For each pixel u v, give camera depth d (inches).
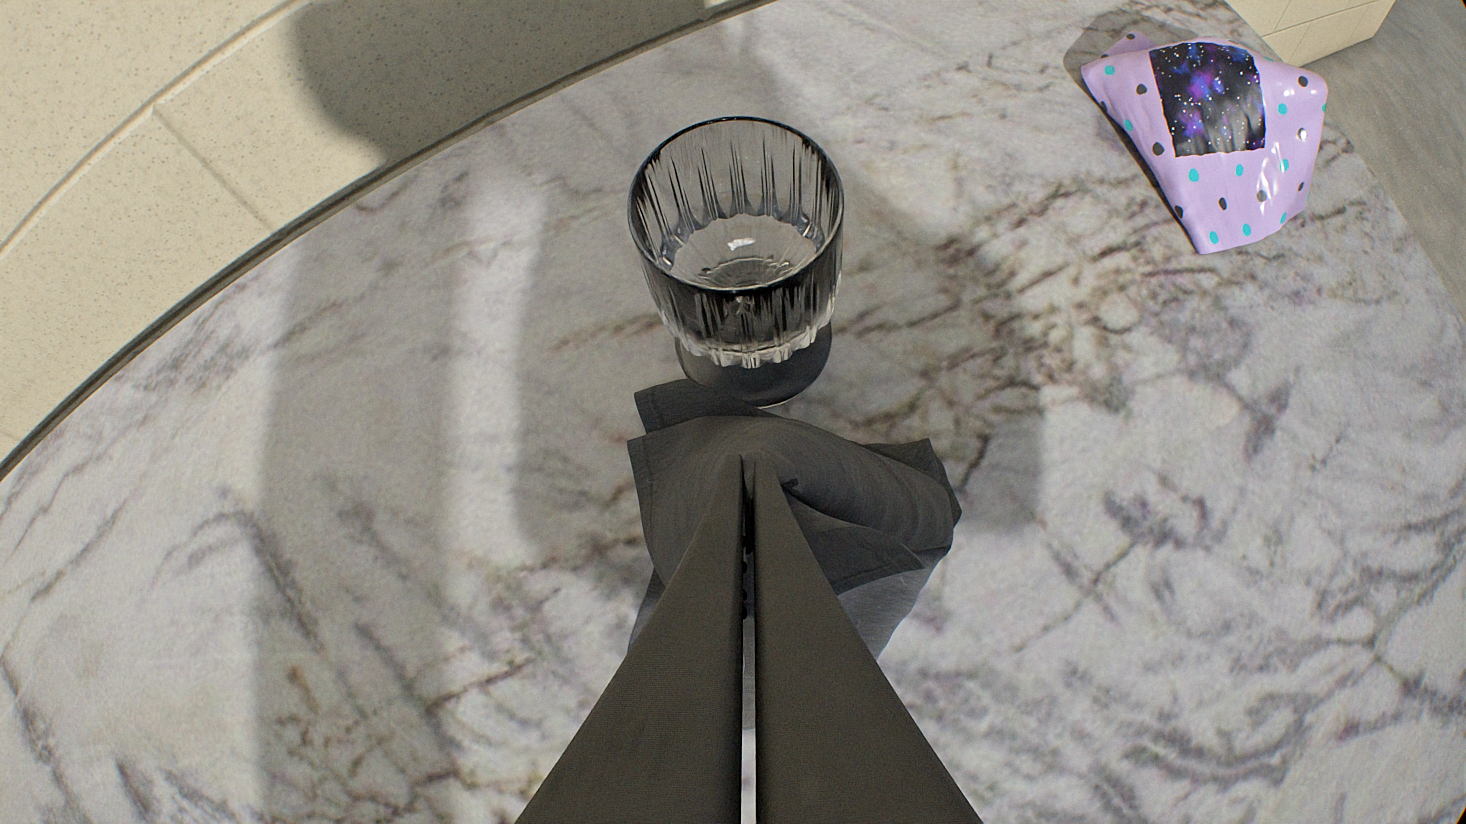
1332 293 14.20
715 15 23.74
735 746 3.53
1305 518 12.67
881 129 16.56
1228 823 10.86
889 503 9.78
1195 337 14.25
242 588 14.46
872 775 3.18
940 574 13.35
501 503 14.56
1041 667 12.57
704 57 17.76
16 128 12.29
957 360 14.62
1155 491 13.34
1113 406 13.98
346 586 14.28
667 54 17.91
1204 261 14.79
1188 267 14.78
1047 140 16.13
